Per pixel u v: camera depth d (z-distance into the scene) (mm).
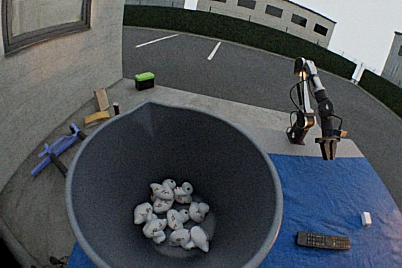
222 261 137
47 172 630
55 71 946
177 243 238
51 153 708
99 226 112
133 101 1933
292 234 324
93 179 158
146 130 287
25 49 496
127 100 1911
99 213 135
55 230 339
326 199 444
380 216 339
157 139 312
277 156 623
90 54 1472
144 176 314
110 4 1517
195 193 391
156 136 308
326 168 597
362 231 299
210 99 2505
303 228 341
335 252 252
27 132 604
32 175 497
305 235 303
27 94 604
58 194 566
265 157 238
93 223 103
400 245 176
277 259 254
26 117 599
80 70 1353
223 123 304
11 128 404
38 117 762
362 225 322
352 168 613
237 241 182
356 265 188
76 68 1274
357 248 244
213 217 342
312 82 648
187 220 305
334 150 536
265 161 234
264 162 235
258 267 233
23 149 527
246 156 275
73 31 1068
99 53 1652
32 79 649
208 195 370
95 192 152
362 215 354
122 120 237
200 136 330
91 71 1573
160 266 136
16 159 414
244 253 123
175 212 303
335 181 529
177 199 338
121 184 241
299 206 416
